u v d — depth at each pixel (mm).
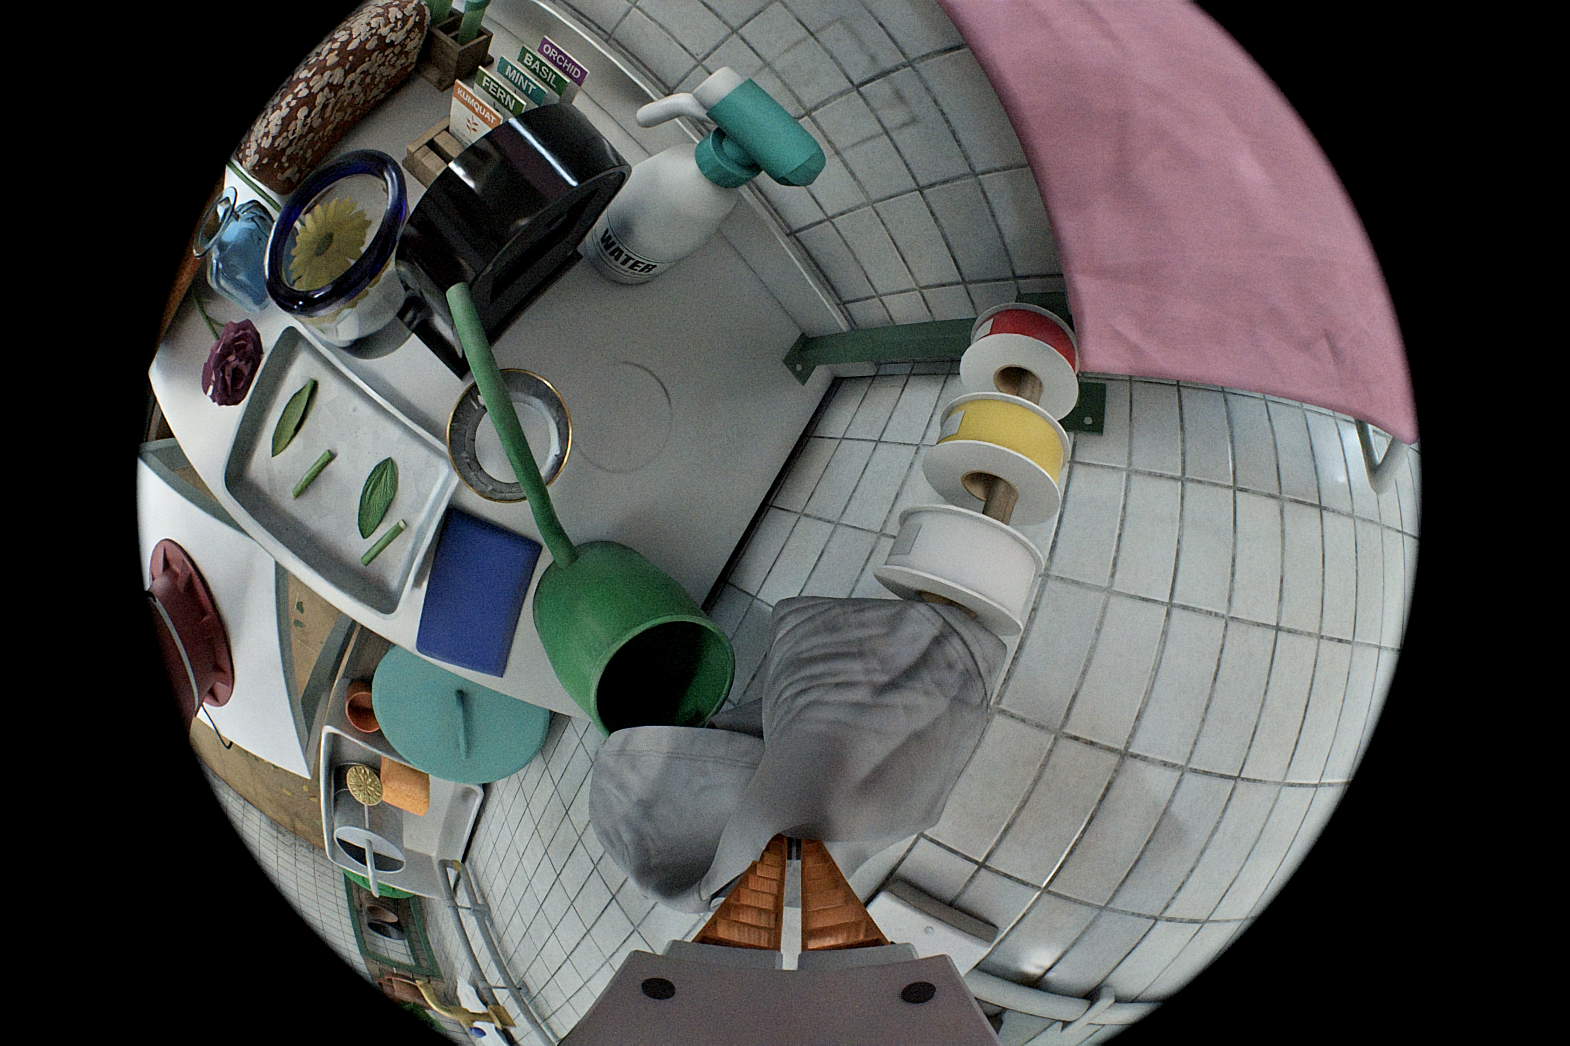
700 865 140
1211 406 192
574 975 173
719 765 184
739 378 395
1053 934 84
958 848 167
